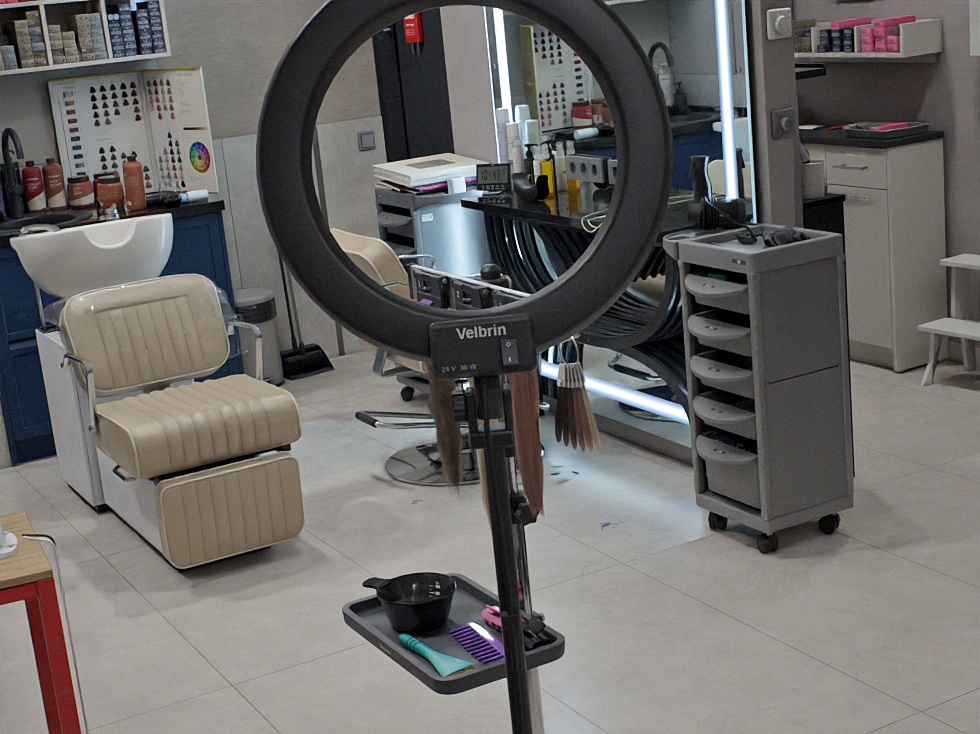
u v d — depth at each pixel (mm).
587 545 4723
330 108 7188
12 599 2768
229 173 6995
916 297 6173
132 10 6469
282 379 7003
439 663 2380
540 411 6113
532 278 5827
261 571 4776
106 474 5340
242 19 6915
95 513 5477
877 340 6251
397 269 5135
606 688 3791
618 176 1362
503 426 1380
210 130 6502
